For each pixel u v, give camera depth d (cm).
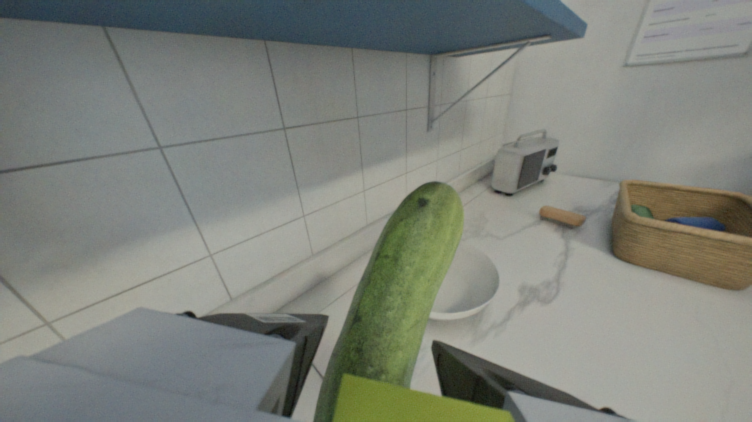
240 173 33.2
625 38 71.7
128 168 25.3
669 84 69.2
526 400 5.8
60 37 20.2
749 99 61.5
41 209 22.0
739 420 25.3
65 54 20.6
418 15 24.6
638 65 71.9
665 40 66.7
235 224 34.7
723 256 38.3
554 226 60.9
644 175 79.3
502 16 27.1
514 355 32.8
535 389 7.2
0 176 20.0
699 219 50.0
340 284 47.1
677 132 71.4
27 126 20.3
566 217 58.5
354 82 42.2
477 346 34.2
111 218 25.4
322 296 44.6
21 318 23.0
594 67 78.3
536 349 33.3
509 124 101.4
